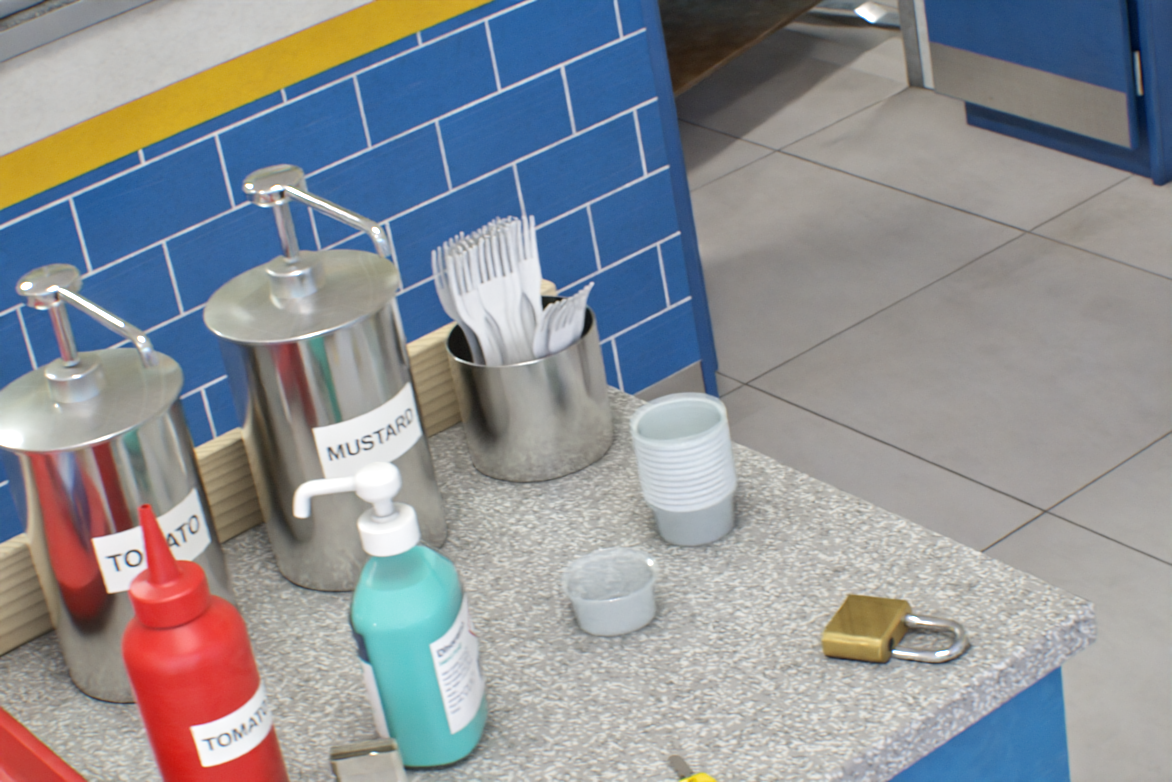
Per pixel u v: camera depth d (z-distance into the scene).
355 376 1.662
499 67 3.311
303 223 3.196
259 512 1.824
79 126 2.963
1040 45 4.245
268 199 1.637
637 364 3.599
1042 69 4.266
